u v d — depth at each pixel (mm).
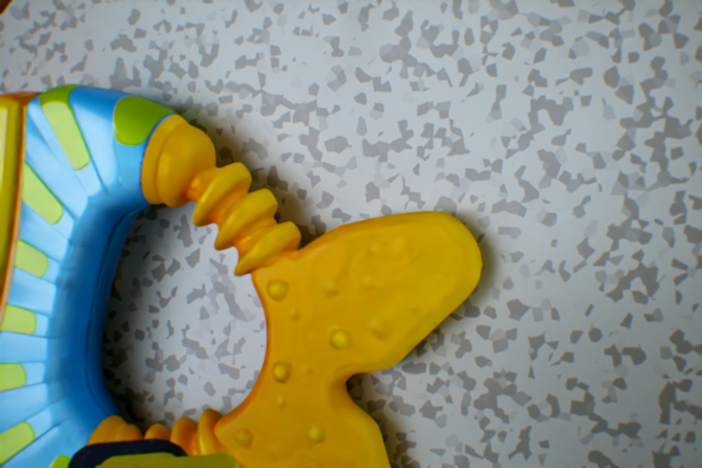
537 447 195
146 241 225
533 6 194
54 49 233
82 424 210
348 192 208
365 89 206
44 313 208
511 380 197
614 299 189
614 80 188
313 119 210
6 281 212
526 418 196
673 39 184
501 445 197
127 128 202
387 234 194
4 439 212
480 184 198
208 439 204
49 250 207
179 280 222
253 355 216
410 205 203
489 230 198
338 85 208
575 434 192
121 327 227
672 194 185
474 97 198
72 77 231
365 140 206
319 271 197
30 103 207
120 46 226
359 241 195
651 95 186
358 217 207
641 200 187
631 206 188
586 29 190
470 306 199
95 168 203
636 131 187
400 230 193
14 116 208
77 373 215
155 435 211
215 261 219
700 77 183
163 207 223
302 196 211
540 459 195
